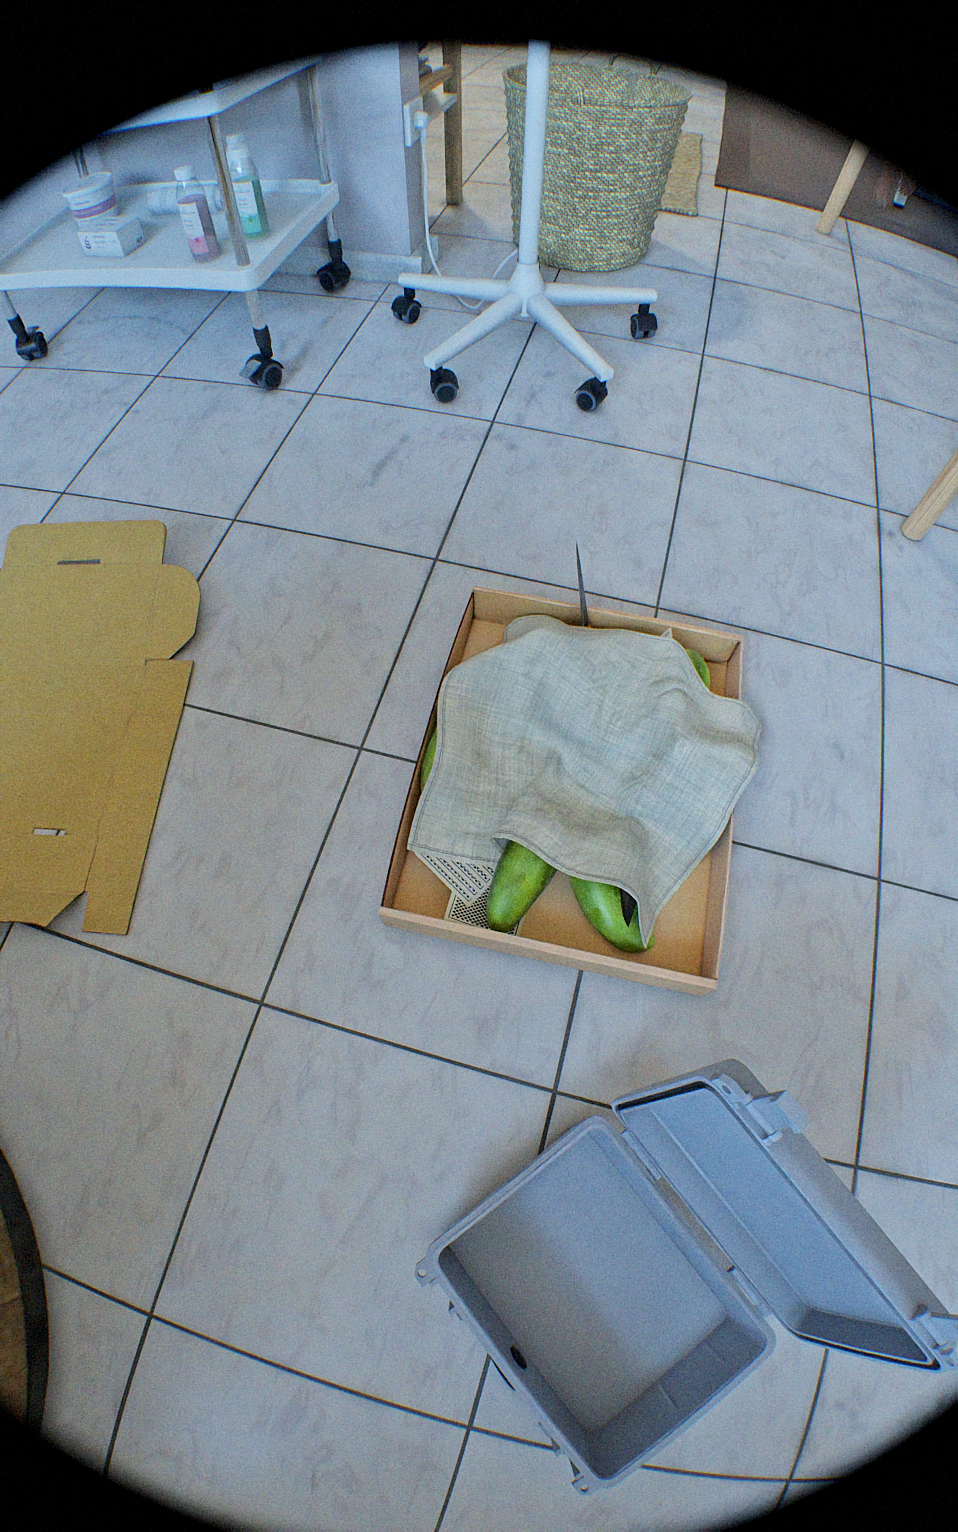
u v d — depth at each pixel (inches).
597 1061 27.38
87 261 40.66
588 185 44.73
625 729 30.53
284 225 41.52
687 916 29.73
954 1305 23.08
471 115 69.03
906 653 35.83
